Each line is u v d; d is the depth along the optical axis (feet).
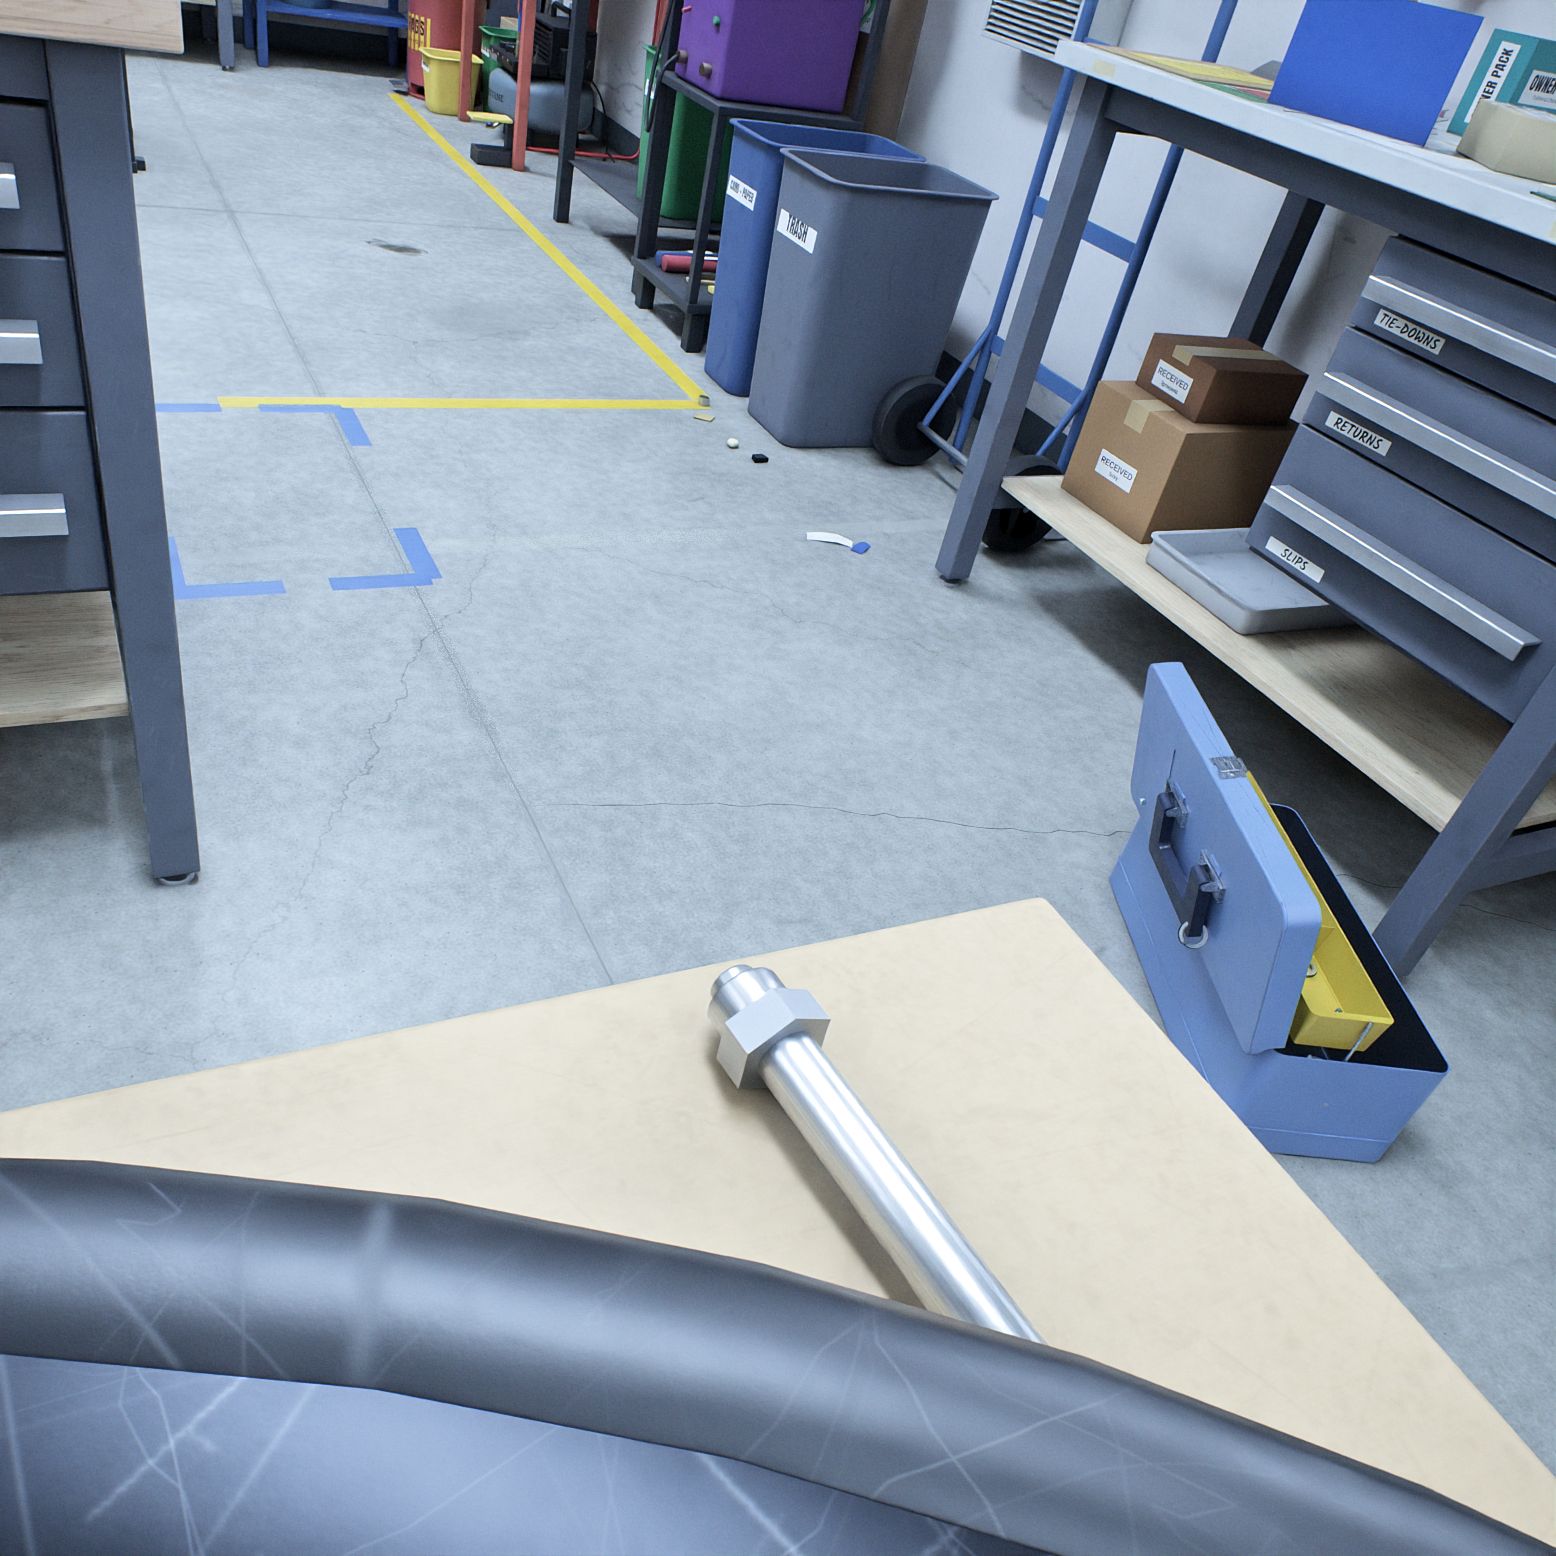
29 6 2.839
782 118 9.555
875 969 0.914
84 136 3.139
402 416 8.432
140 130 12.941
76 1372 0.296
